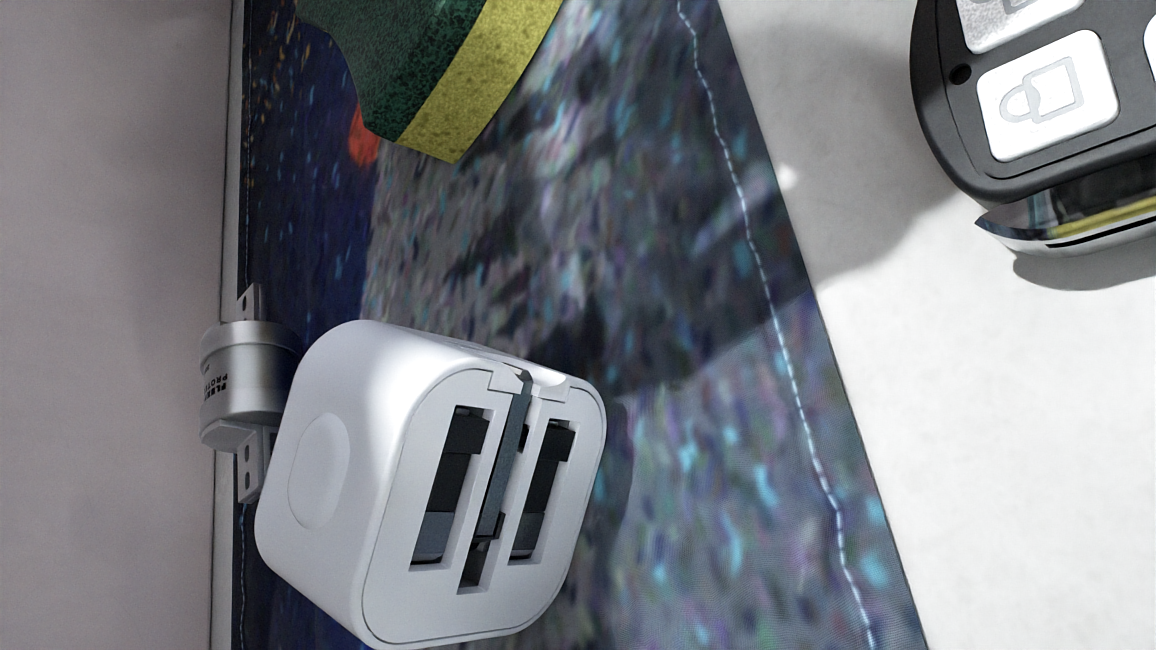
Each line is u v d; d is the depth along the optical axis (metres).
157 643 0.260
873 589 0.117
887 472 0.120
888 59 0.134
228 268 0.330
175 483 0.285
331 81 0.293
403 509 0.125
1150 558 0.095
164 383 0.298
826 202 0.137
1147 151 0.089
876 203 0.131
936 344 0.119
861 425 0.125
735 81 0.156
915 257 0.124
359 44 0.213
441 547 0.134
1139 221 0.095
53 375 0.273
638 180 0.169
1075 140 0.094
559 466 0.154
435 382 0.125
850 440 0.124
